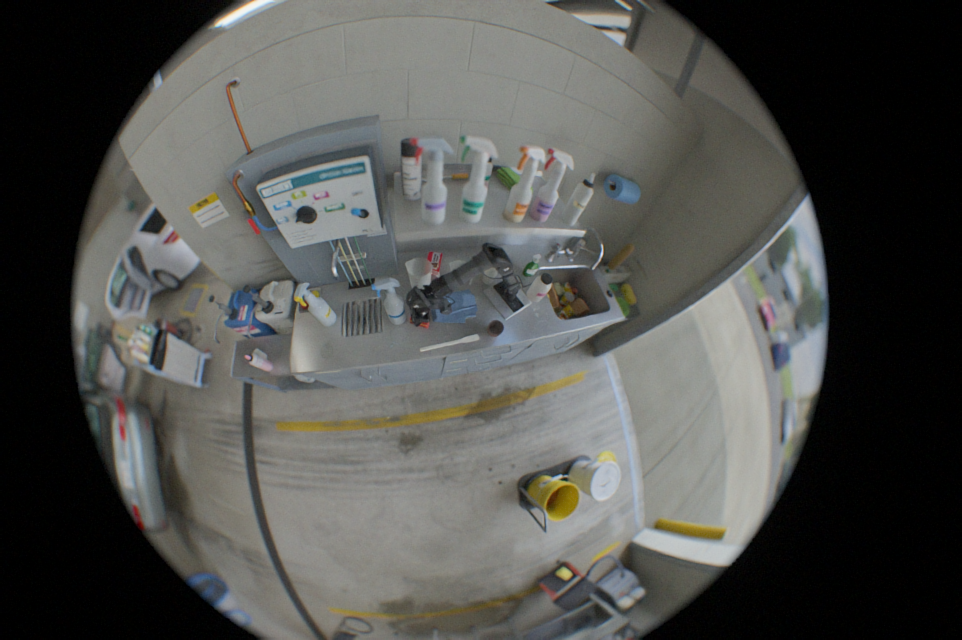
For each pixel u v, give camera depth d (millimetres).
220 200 531
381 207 685
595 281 1268
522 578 855
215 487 833
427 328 990
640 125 529
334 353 889
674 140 530
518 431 1582
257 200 510
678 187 779
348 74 357
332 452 1359
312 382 1488
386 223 801
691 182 658
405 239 603
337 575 742
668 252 1032
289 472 1192
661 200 964
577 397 1741
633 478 1303
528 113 580
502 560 985
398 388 1681
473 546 1067
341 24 179
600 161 776
